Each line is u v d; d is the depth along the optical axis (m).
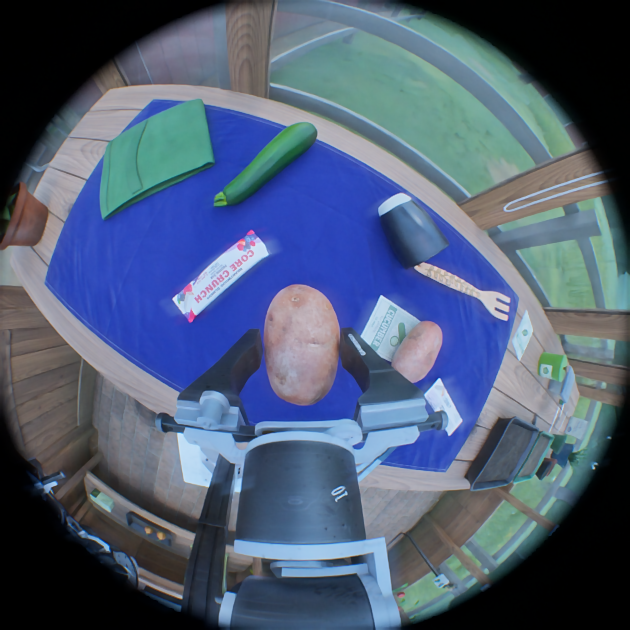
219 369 0.141
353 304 0.335
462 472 0.408
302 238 0.319
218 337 0.304
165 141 0.252
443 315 0.365
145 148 0.246
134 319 0.279
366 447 0.102
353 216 0.330
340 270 0.330
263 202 0.307
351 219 0.330
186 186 0.284
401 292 0.348
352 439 0.095
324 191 0.322
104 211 0.244
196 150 0.267
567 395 0.410
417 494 1.334
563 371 0.367
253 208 0.305
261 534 0.051
